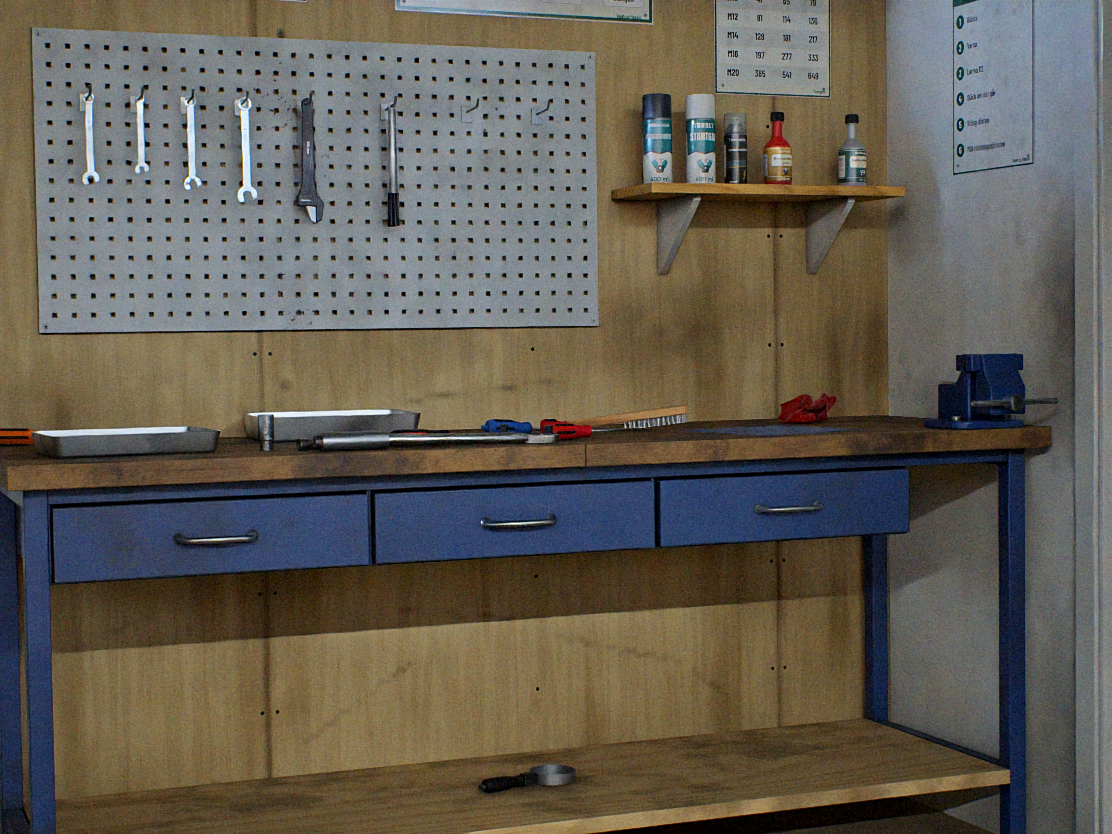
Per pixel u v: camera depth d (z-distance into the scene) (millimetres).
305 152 3899
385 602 4067
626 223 4242
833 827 4222
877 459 3800
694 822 4281
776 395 4397
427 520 3438
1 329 3756
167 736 3905
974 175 4150
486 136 4113
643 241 4258
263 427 3434
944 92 4249
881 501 3785
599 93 4207
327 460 3328
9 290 3759
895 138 4444
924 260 4345
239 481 3328
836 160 4431
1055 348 3899
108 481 3191
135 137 3821
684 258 4297
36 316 3780
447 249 4071
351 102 3982
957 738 4276
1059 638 3915
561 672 4222
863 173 4289
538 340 4174
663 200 4229
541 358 4178
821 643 4462
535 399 4177
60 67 3763
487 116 4094
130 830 3548
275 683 3985
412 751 4101
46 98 3755
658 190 4024
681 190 4044
